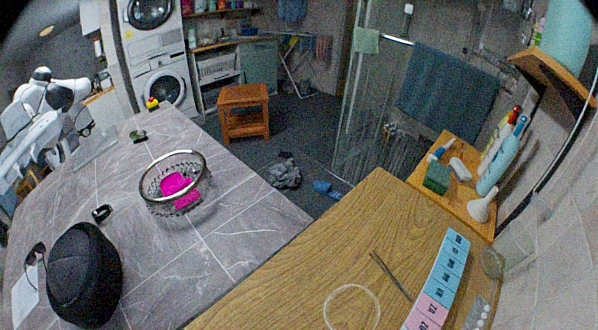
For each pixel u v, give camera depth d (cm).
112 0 75.9
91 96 102.7
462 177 49.6
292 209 56.4
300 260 29.2
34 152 13.6
